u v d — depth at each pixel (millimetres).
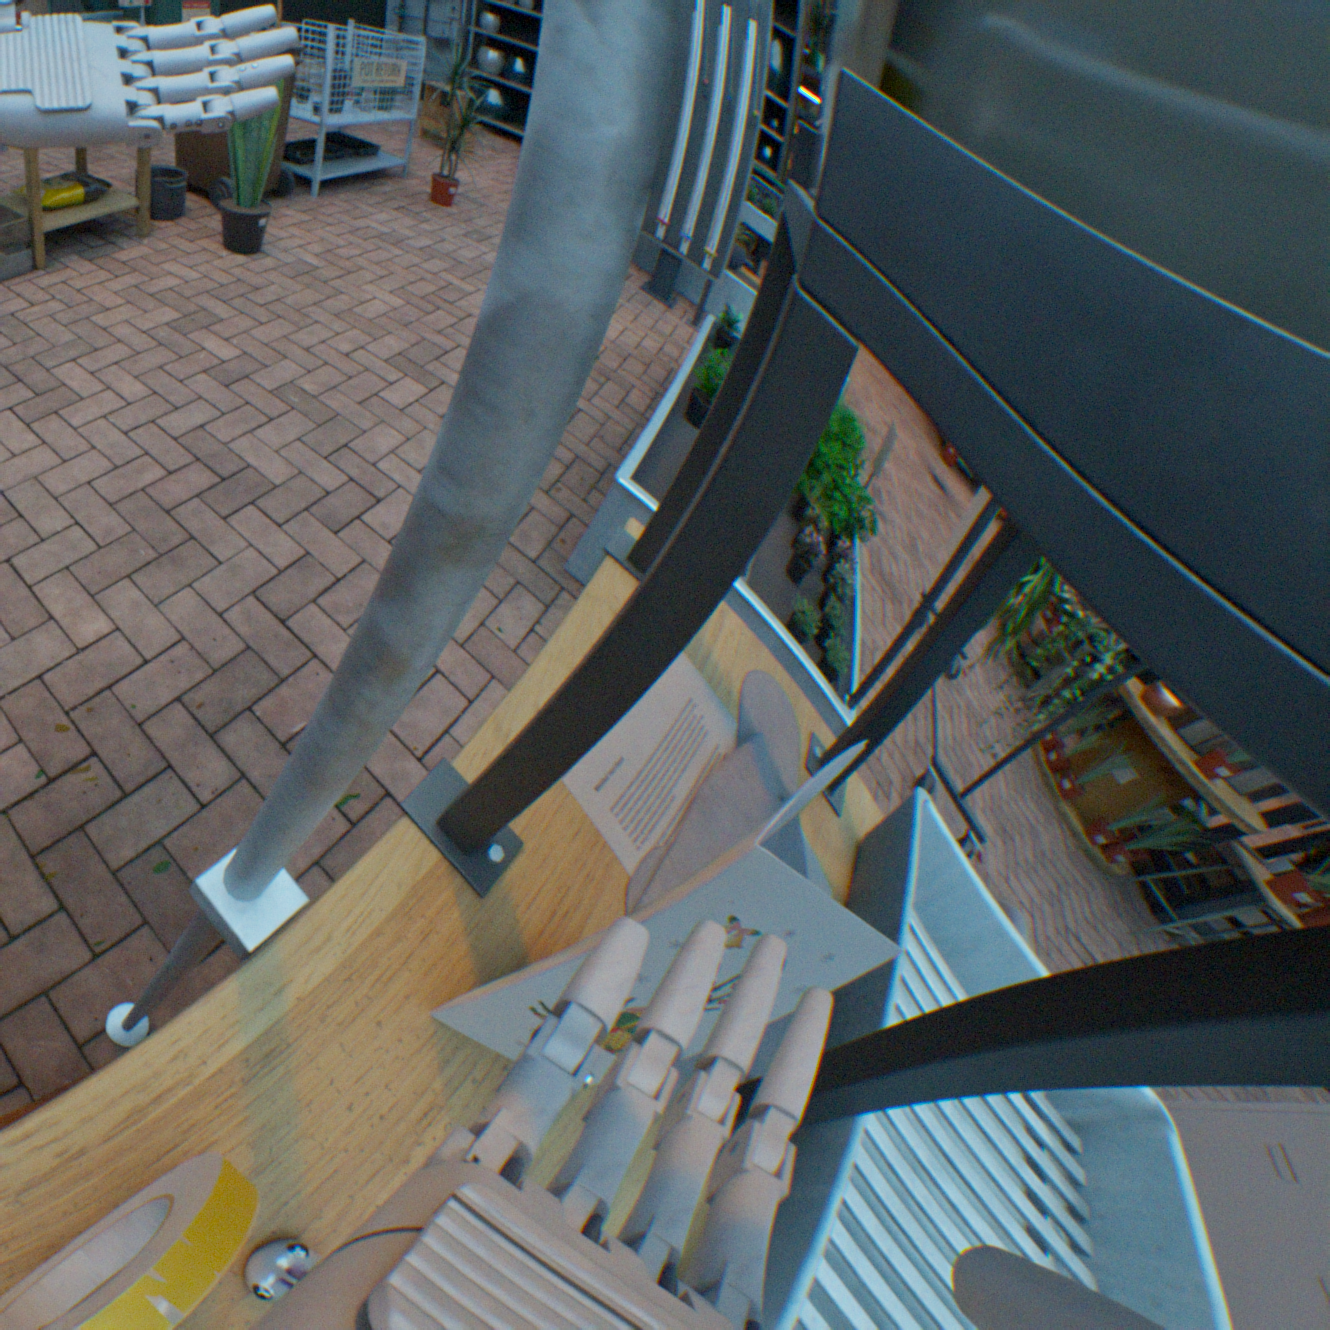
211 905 275
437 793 284
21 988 954
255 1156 192
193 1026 234
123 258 2721
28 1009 930
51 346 2247
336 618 1385
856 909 116
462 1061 198
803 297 70
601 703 172
